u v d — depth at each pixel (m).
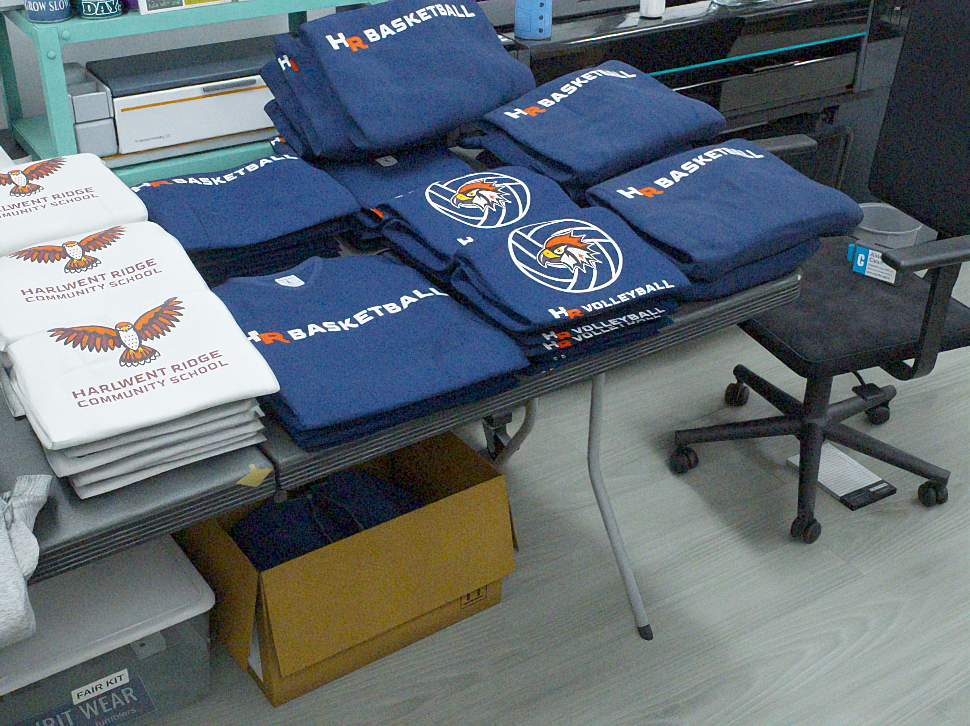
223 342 1.443
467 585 2.170
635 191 1.853
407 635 2.194
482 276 1.606
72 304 1.519
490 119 2.042
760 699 2.102
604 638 2.229
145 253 1.600
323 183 1.883
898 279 2.471
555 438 2.795
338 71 1.990
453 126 2.036
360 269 1.766
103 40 2.557
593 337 1.613
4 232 1.641
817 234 1.873
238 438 1.432
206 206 1.835
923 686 2.132
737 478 2.665
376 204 1.918
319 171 1.921
